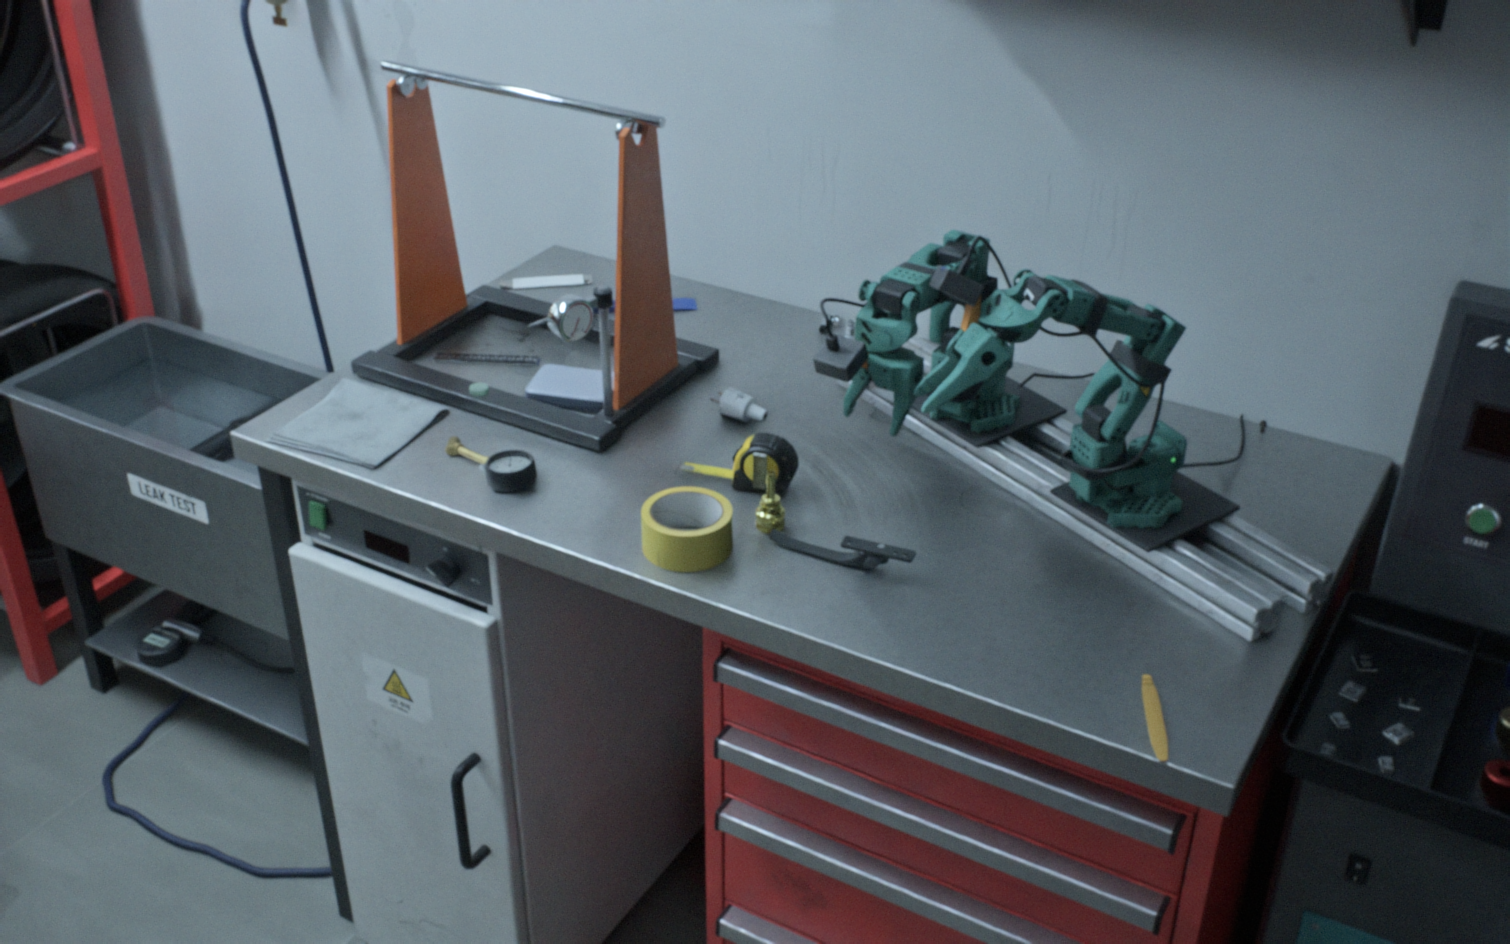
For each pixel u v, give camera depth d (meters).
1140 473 1.749
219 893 2.520
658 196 1.961
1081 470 1.720
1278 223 1.915
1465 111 1.752
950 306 1.846
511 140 2.469
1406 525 1.749
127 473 2.552
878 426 2.029
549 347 2.213
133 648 2.836
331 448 1.964
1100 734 1.529
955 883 1.761
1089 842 1.634
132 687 2.951
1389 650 1.761
